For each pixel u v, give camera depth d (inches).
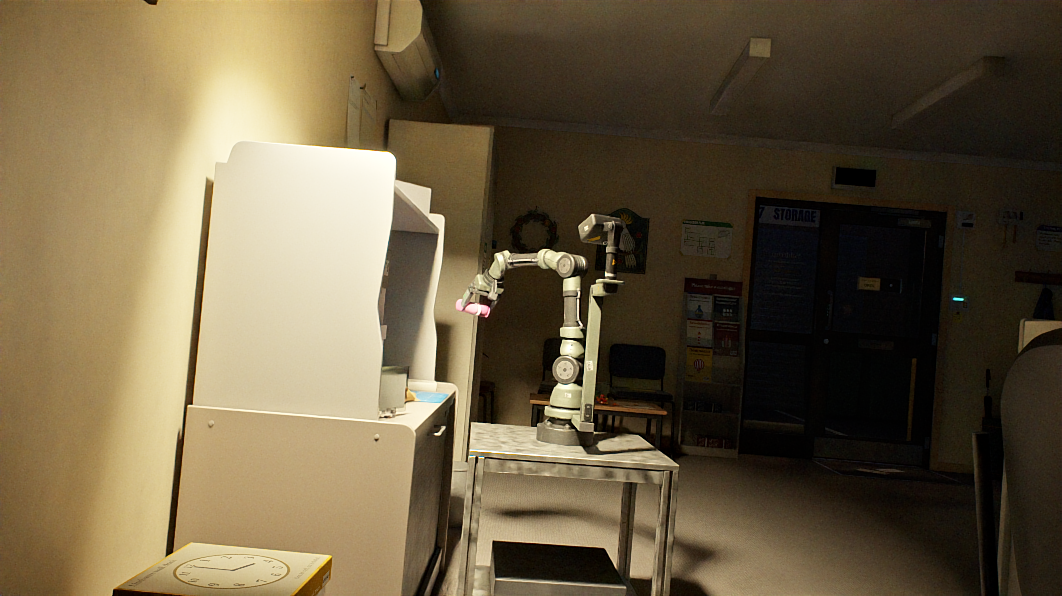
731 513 177.63
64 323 55.73
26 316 51.49
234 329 76.14
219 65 78.12
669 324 271.05
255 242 76.37
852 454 270.27
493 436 96.38
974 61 184.49
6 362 49.91
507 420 270.21
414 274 121.49
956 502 214.40
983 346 270.81
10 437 50.94
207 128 76.54
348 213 76.44
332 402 75.95
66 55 53.44
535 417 213.55
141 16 62.68
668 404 270.33
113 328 62.32
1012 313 271.10
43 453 54.60
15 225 49.67
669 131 270.57
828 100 222.69
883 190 272.24
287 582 60.23
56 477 56.38
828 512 187.52
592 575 92.80
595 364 88.38
